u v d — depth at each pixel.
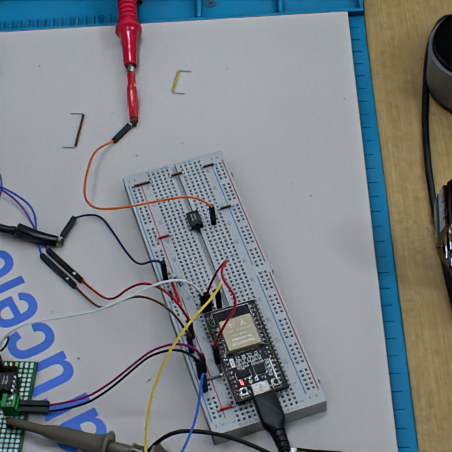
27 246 0.691
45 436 0.610
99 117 0.745
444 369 0.639
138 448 0.601
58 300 0.668
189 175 0.703
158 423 0.621
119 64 0.770
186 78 0.760
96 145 0.732
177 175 0.707
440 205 0.631
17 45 0.785
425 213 0.699
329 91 0.747
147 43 0.780
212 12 0.800
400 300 0.666
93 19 0.800
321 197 0.700
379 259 0.678
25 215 0.704
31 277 0.678
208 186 0.699
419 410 0.626
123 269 0.678
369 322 0.649
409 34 0.783
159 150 0.727
